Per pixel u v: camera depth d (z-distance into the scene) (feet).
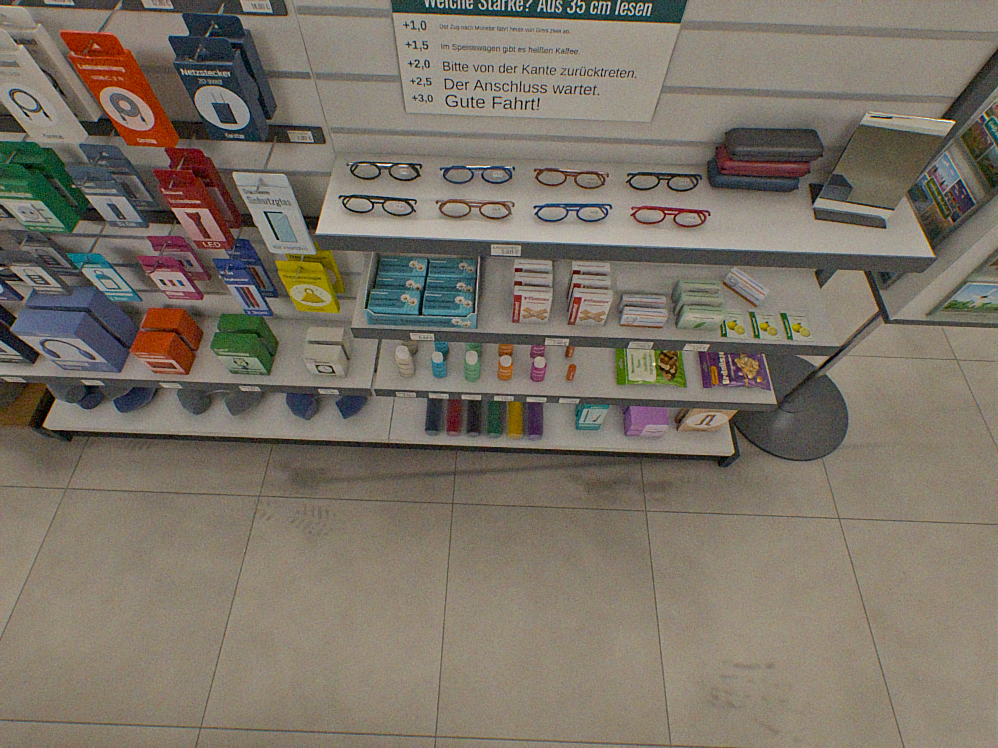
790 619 4.990
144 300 4.714
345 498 5.471
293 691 4.633
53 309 4.213
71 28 2.703
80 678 4.651
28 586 5.006
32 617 4.878
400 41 2.684
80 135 2.741
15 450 5.657
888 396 6.175
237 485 5.516
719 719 4.591
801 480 5.657
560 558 5.220
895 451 5.840
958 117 2.896
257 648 4.790
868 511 5.507
